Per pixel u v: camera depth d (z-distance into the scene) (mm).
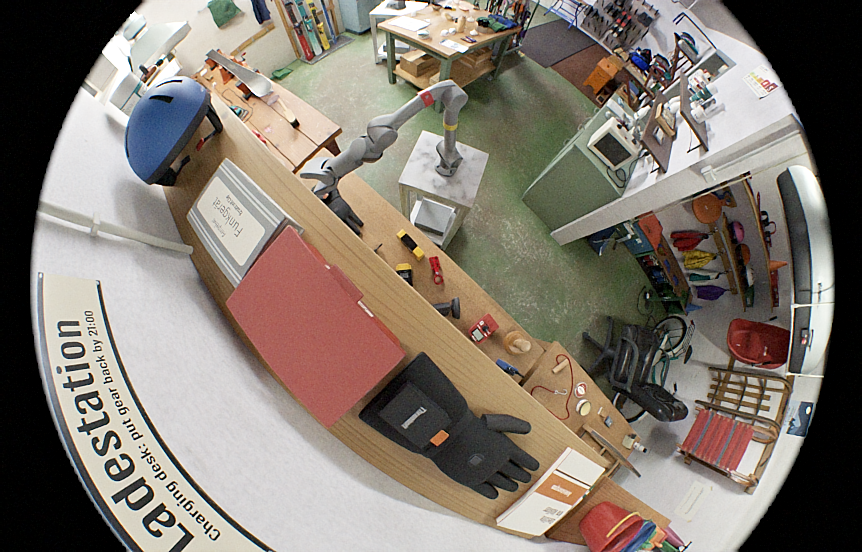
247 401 227
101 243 92
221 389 202
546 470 331
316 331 248
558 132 2091
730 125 291
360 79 1948
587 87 2233
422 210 1643
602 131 947
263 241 258
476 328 938
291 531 120
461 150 1006
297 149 990
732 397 734
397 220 967
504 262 1927
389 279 334
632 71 1446
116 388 62
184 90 168
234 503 102
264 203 261
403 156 1919
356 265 331
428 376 298
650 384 1330
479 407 332
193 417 137
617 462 1053
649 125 766
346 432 312
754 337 686
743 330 835
